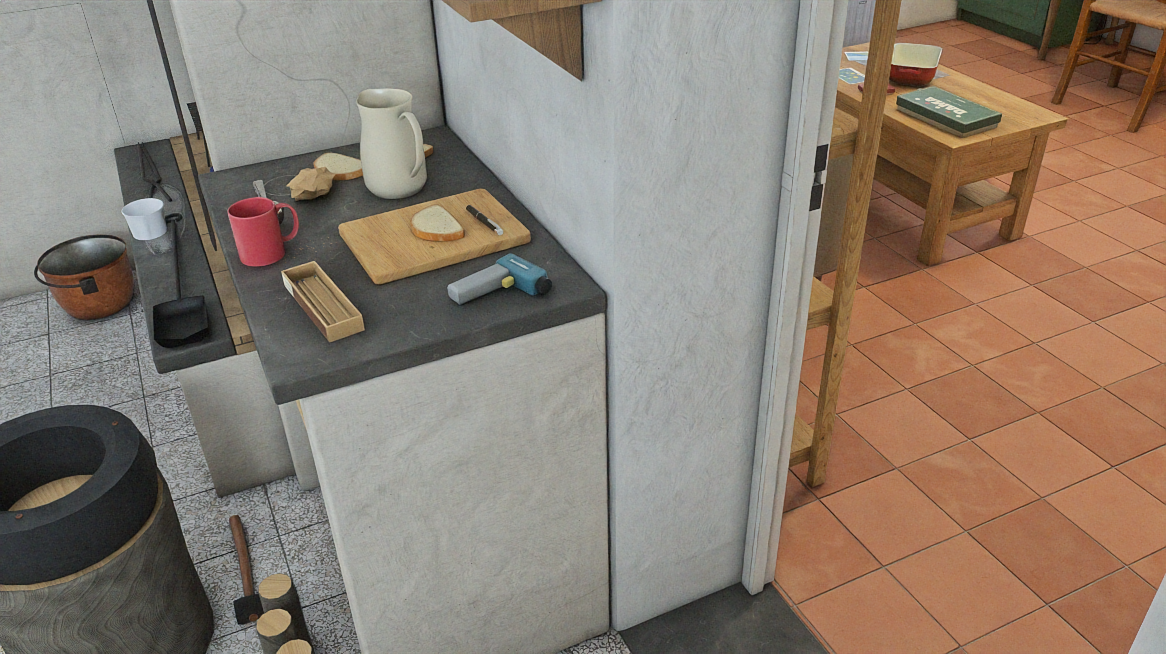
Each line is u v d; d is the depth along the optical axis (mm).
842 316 2185
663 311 1690
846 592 2199
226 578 2279
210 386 2325
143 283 2503
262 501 2488
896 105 3368
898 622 2127
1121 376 2828
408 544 1721
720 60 1475
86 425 1917
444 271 1694
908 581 2221
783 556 2292
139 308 3264
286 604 1968
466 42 1965
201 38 1922
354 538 1658
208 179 2028
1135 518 2365
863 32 5072
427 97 2191
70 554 1731
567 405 1717
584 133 1546
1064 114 4435
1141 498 2419
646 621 2146
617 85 1422
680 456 1912
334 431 1525
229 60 1966
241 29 1946
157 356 2233
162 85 3202
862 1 4964
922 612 2148
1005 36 5355
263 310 1605
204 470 2590
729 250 1685
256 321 1578
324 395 1484
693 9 1409
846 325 2207
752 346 1838
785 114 1584
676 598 2155
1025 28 5182
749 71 1509
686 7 1402
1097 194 3775
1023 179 3362
